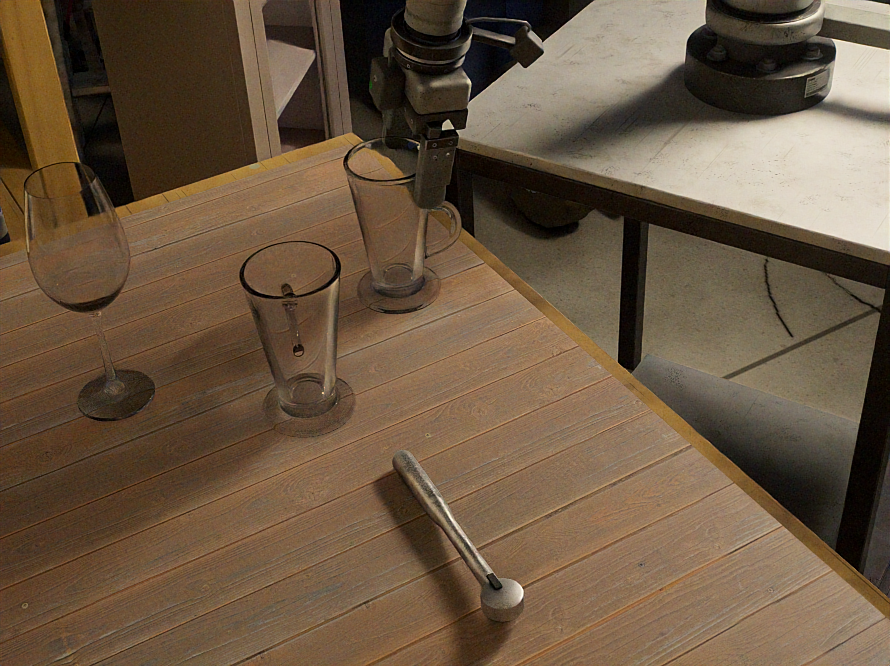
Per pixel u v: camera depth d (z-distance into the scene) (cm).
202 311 130.0
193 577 102.4
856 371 257.8
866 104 150.4
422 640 96.5
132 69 216.5
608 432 113.4
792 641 94.9
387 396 118.5
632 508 106.1
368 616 98.5
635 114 151.0
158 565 103.5
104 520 107.7
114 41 214.0
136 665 95.9
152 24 210.7
